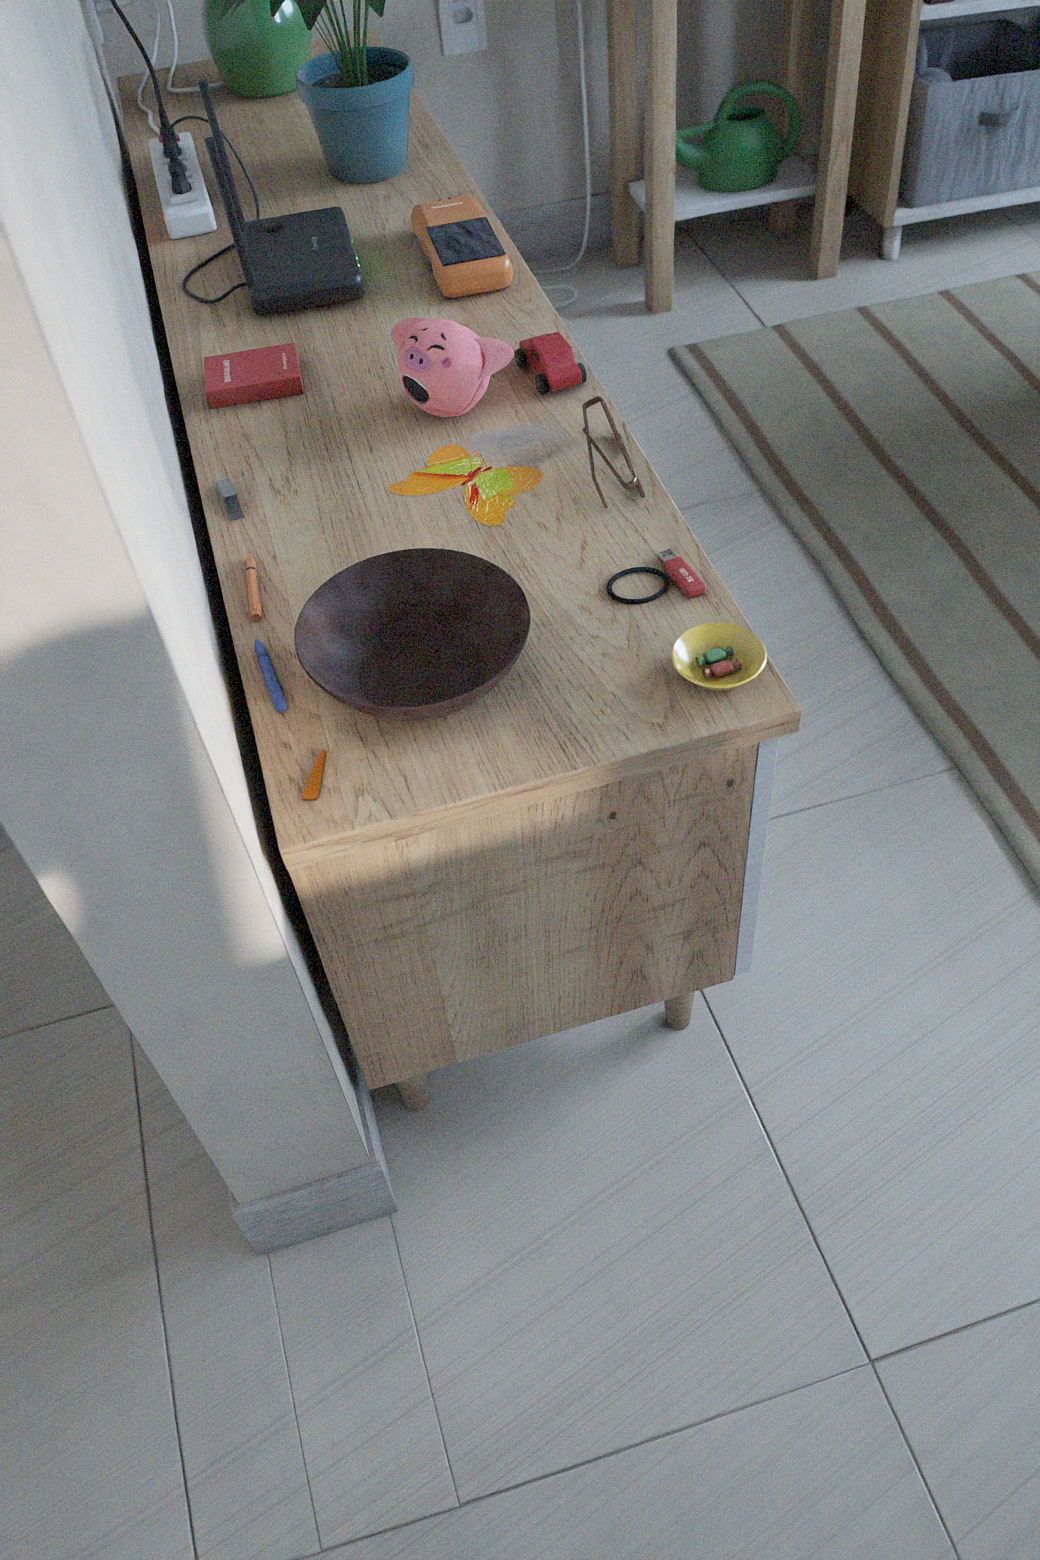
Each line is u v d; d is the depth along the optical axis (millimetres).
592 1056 1324
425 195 1504
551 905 1046
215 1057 954
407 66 1460
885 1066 1300
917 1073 1294
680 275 2339
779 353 2141
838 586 1760
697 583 1021
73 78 1099
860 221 2439
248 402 1236
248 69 1687
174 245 1460
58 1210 1248
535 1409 1109
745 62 2244
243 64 1681
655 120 1994
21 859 1536
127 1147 1288
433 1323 1161
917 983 1361
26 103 669
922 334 2159
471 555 993
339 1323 1165
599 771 920
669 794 982
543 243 2383
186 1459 1096
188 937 839
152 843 764
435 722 950
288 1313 1174
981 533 1820
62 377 546
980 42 2305
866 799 1526
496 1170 1251
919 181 2221
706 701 949
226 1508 1069
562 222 2363
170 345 1316
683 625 1003
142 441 861
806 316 2225
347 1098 1080
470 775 914
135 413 865
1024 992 1347
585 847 1001
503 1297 1172
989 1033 1318
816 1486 1058
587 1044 1334
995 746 1558
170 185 1477
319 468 1163
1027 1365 1110
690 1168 1242
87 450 570
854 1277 1167
